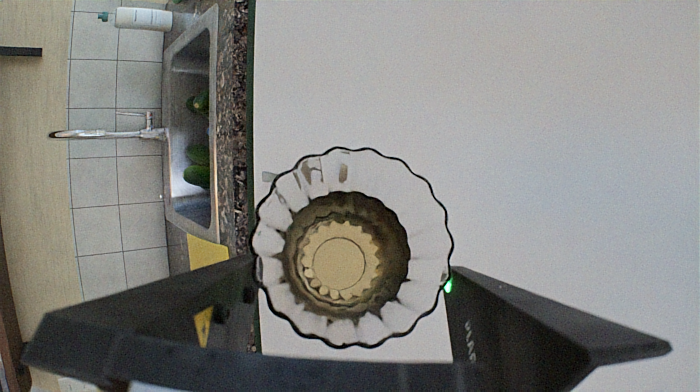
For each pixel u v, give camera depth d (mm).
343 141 453
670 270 203
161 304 70
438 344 361
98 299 67
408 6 361
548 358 67
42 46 930
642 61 208
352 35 428
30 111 933
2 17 848
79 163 1038
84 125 1037
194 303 80
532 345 74
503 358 88
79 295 1065
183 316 74
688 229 193
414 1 354
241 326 122
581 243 252
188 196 1161
